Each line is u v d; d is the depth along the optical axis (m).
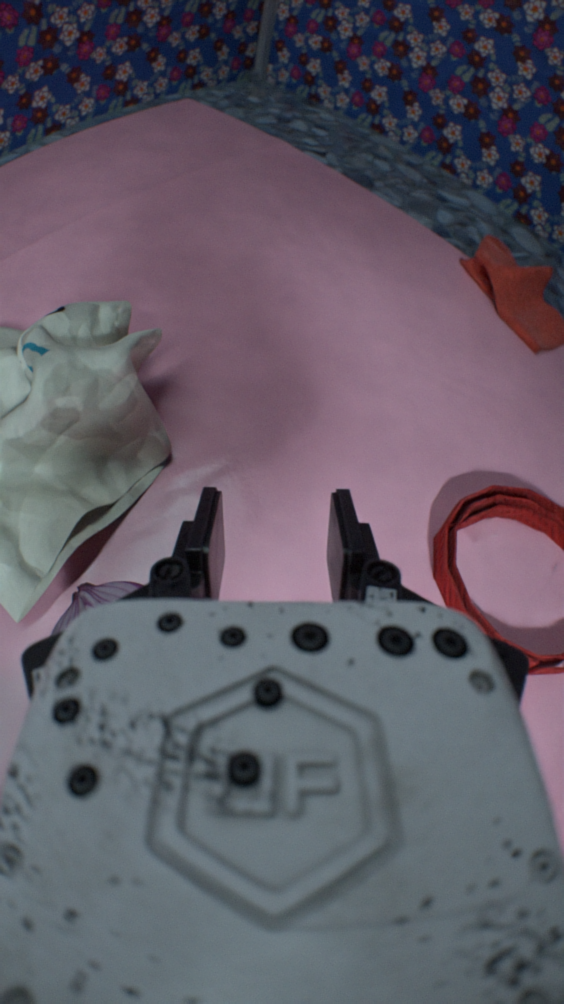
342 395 0.351
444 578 0.275
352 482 0.313
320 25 0.592
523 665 0.107
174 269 0.391
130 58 0.518
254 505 0.291
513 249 0.546
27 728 0.068
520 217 0.603
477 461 0.344
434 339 0.408
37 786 0.058
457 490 0.325
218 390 0.331
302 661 0.082
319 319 0.390
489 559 0.303
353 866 0.051
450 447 0.345
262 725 0.071
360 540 0.137
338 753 0.067
